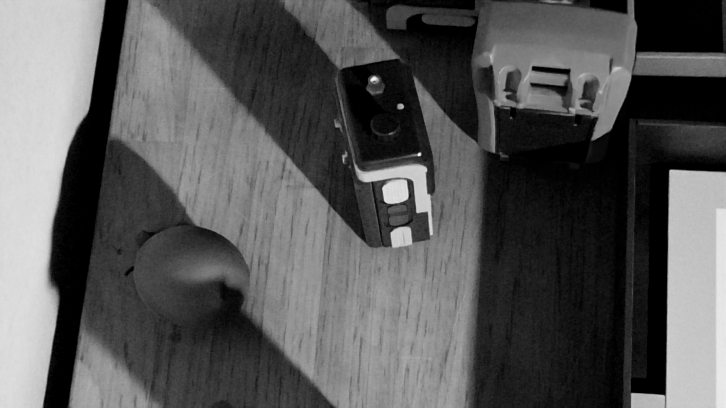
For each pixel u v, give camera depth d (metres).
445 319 0.801
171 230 0.771
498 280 0.808
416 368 0.791
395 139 0.702
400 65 0.721
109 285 0.817
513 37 0.716
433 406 0.783
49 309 0.810
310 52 0.867
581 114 0.759
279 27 0.874
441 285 0.809
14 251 0.746
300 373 0.793
